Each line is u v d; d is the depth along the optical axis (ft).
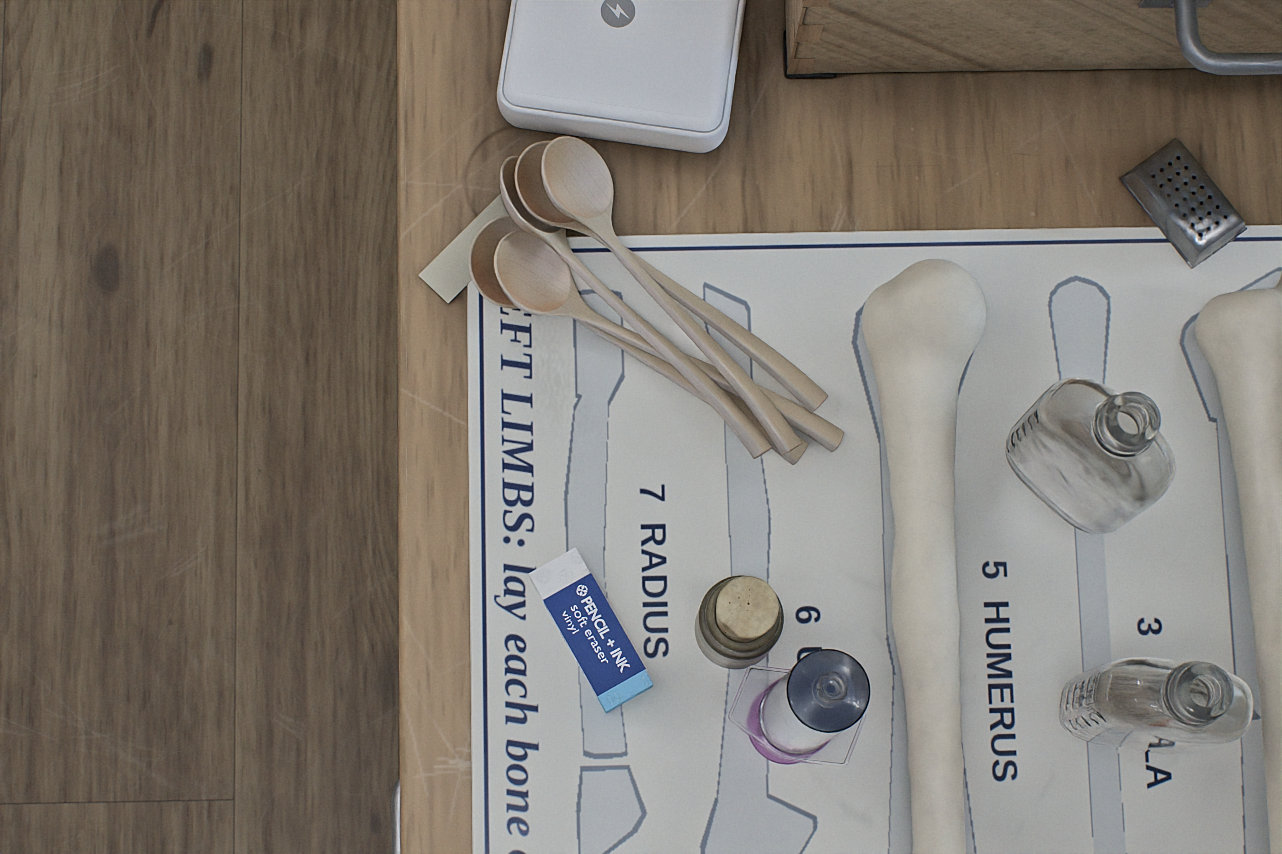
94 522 5.807
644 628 3.145
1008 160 3.285
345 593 5.783
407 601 3.150
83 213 5.962
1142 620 3.157
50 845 5.651
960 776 3.017
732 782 3.107
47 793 5.675
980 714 3.129
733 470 3.189
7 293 5.918
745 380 3.141
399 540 3.172
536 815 3.094
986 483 3.191
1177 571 3.171
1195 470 3.199
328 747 5.708
